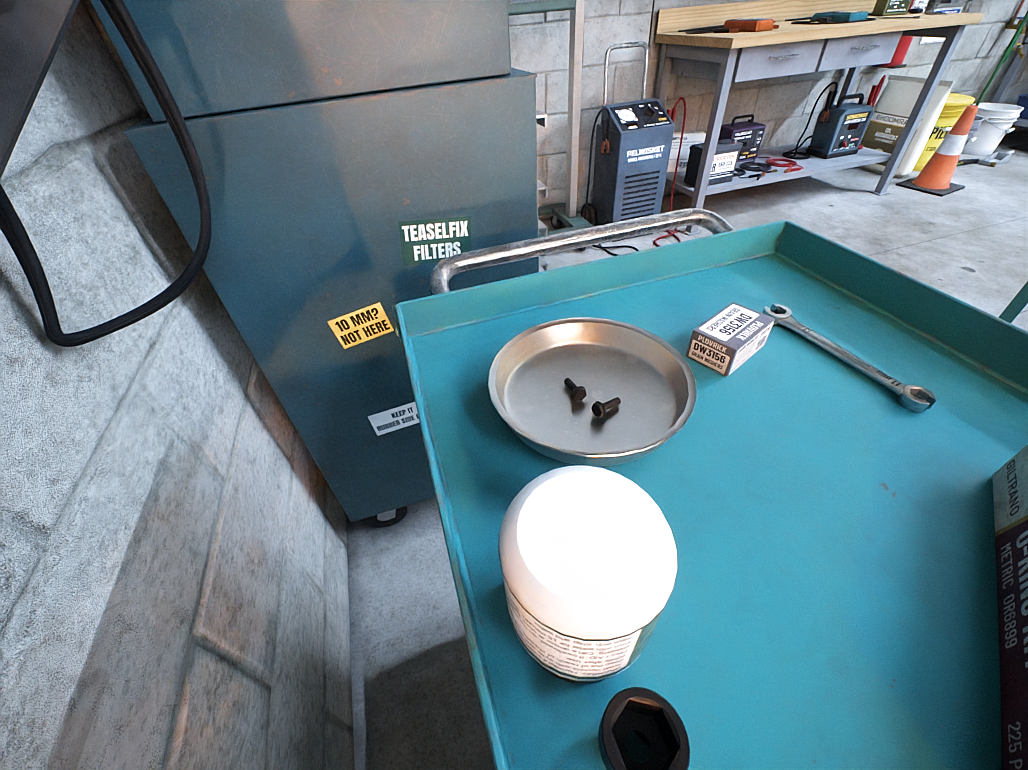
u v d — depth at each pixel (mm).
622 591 152
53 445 350
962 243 2129
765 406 333
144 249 553
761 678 203
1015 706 179
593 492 183
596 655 162
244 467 678
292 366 723
